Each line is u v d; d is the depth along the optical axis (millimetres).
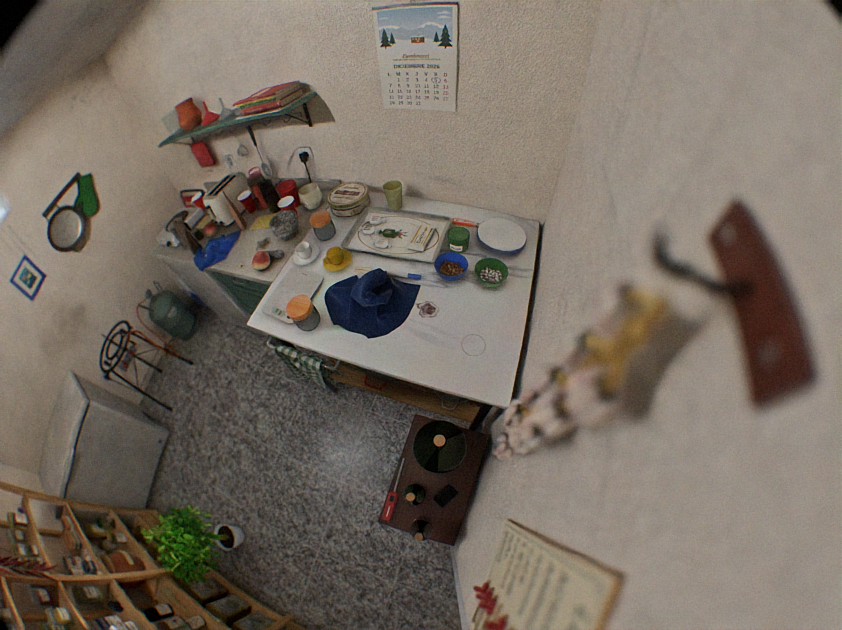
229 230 1210
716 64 85
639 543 132
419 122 912
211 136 1093
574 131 719
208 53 628
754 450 75
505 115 799
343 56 699
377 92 826
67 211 707
